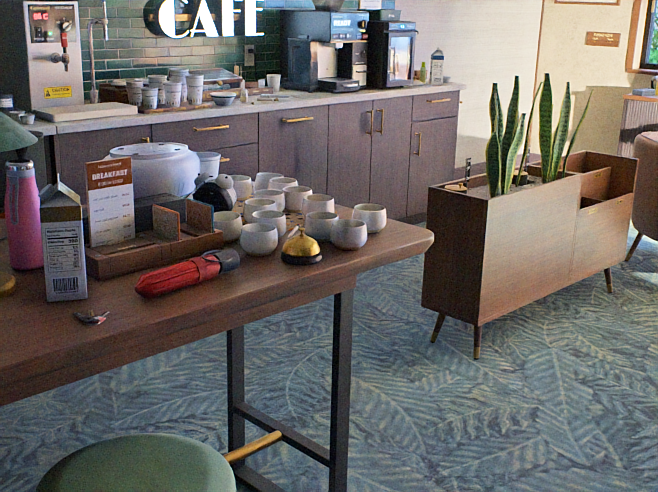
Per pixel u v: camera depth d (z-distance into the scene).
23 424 2.815
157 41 4.256
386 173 4.908
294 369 3.273
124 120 3.509
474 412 2.973
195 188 2.297
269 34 4.776
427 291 3.458
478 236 3.212
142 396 3.027
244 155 4.088
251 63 4.723
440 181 5.317
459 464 2.643
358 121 4.626
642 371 3.334
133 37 4.152
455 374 3.266
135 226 1.805
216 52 4.538
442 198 3.302
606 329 3.745
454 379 3.223
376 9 4.948
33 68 3.454
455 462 2.653
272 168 4.242
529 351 3.494
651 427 2.901
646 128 5.931
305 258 1.734
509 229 3.305
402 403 3.025
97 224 1.671
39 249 1.658
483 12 6.221
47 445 2.691
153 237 1.746
